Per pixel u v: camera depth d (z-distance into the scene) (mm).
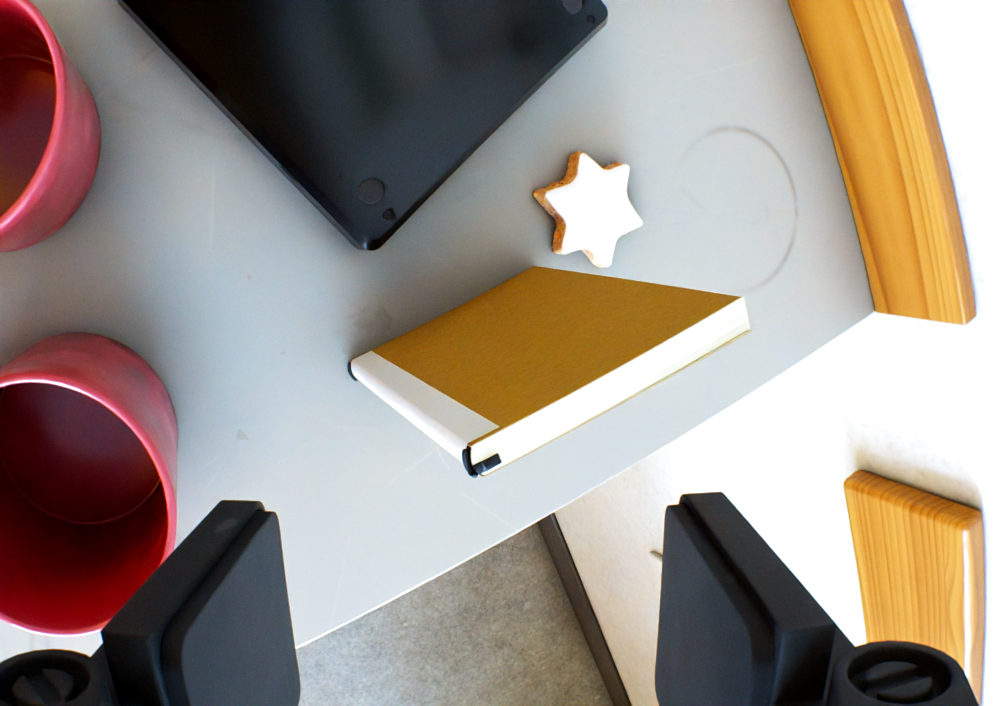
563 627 1454
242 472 307
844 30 359
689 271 378
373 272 318
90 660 58
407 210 300
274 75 273
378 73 288
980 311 375
